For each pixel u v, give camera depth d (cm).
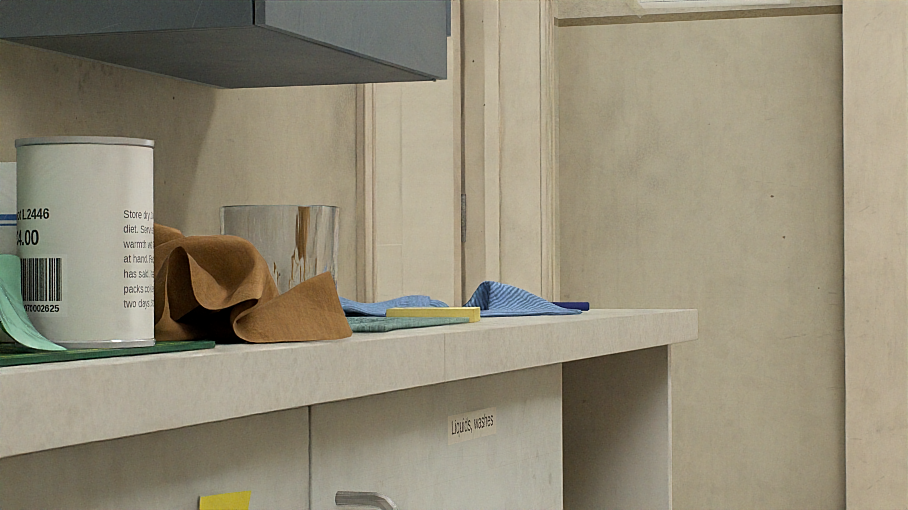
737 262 354.0
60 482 89.5
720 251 355.0
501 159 355.2
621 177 361.1
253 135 230.6
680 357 357.3
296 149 243.2
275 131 236.9
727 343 354.5
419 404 137.8
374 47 191.0
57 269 96.4
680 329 213.2
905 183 339.3
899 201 339.6
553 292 355.0
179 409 95.1
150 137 205.2
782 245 351.4
